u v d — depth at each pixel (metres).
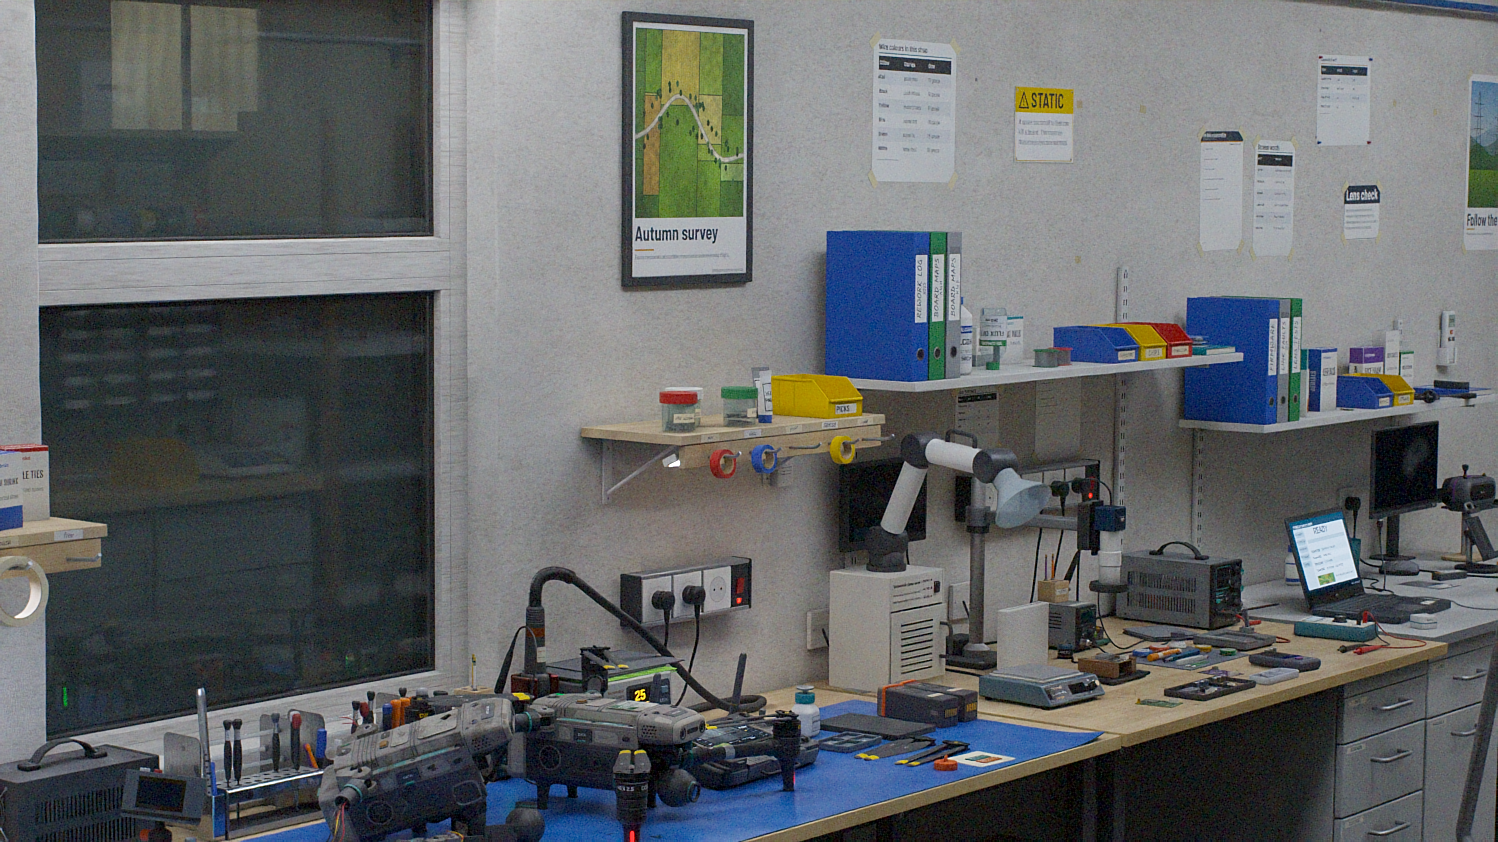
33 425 4.317
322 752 4.631
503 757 4.550
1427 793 6.581
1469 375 8.231
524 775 4.676
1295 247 7.368
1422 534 8.059
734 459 5.177
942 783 4.894
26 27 4.259
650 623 5.393
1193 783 6.351
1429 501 7.432
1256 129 7.169
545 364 5.192
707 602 5.520
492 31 5.044
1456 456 8.199
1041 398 6.479
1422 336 7.977
